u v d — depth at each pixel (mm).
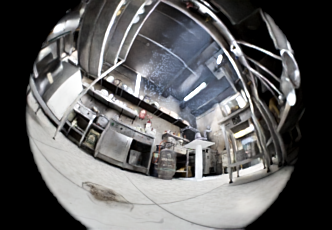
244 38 251
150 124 2380
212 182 689
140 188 373
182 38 2062
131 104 2498
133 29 780
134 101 2482
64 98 321
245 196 99
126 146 1327
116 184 297
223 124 838
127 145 1348
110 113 1944
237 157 610
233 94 2879
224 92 2984
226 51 376
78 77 413
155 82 3590
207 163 1908
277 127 197
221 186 406
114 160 1095
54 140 199
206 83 2905
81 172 183
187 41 2117
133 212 99
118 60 2820
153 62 2881
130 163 1216
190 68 2529
